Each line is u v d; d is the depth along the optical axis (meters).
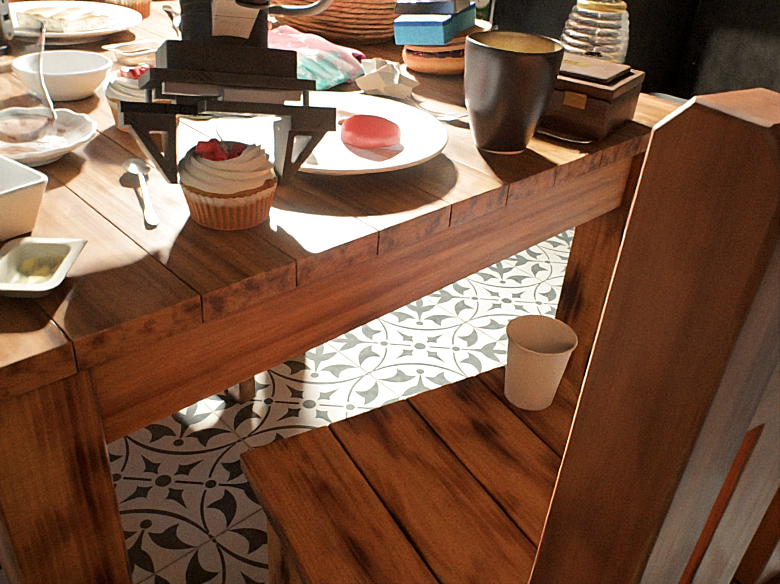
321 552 0.626
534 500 0.696
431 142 0.601
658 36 2.256
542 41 0.637
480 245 0.653
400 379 1.557
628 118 0.739
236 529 1.185
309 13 0.445
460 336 1.714
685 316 0.209
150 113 0.448
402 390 1.525
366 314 0.578
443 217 0.540
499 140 0.628
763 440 0.305
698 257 0.201
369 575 0.610
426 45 0.828
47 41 0.847
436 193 0.555
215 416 1.414
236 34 0.442
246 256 0.449
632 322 0.228
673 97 2.299
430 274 0.617
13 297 0.391
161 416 0.469
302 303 0.518
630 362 0.233
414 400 0.811
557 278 1.992
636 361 0.230
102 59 0.708
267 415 1.428
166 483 1.259
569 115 0.695
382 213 0.517
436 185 0.569
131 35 0.922
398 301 0.601
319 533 0.644
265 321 0.499
